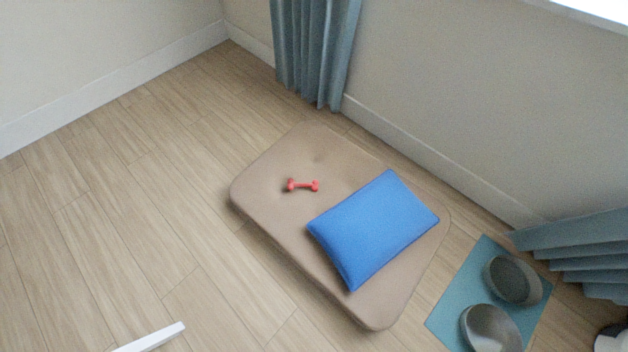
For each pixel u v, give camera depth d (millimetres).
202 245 940
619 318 808
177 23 1353
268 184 939
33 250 935
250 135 1216
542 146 699
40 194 1057
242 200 909
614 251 649
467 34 647
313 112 1294
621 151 581
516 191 859
